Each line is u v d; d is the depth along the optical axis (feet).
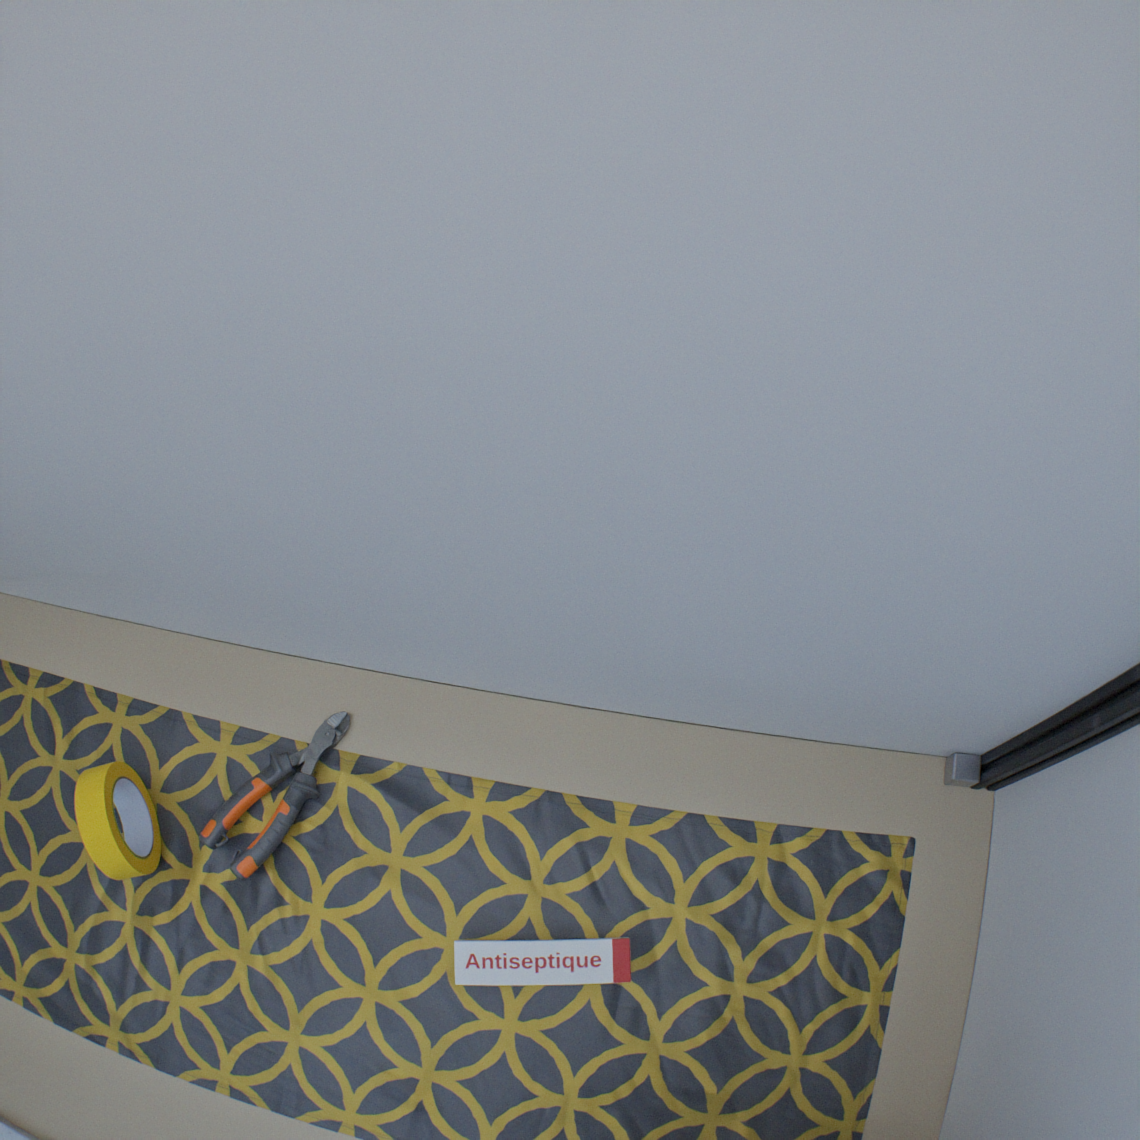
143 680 2.813
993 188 0.676
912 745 2.534
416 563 1.849
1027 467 1.085
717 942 2.438
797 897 2.472
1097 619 1.471
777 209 0.784
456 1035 2.365
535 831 2.588
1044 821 2.131
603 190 0.809
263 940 2.483
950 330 0.882
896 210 0.743
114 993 2.409
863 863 2.496
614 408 1.181
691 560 1.591
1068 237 0.697
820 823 2.553
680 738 2.674
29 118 0.741
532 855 2.562
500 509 1.537
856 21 0.553
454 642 2.333
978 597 1.497
